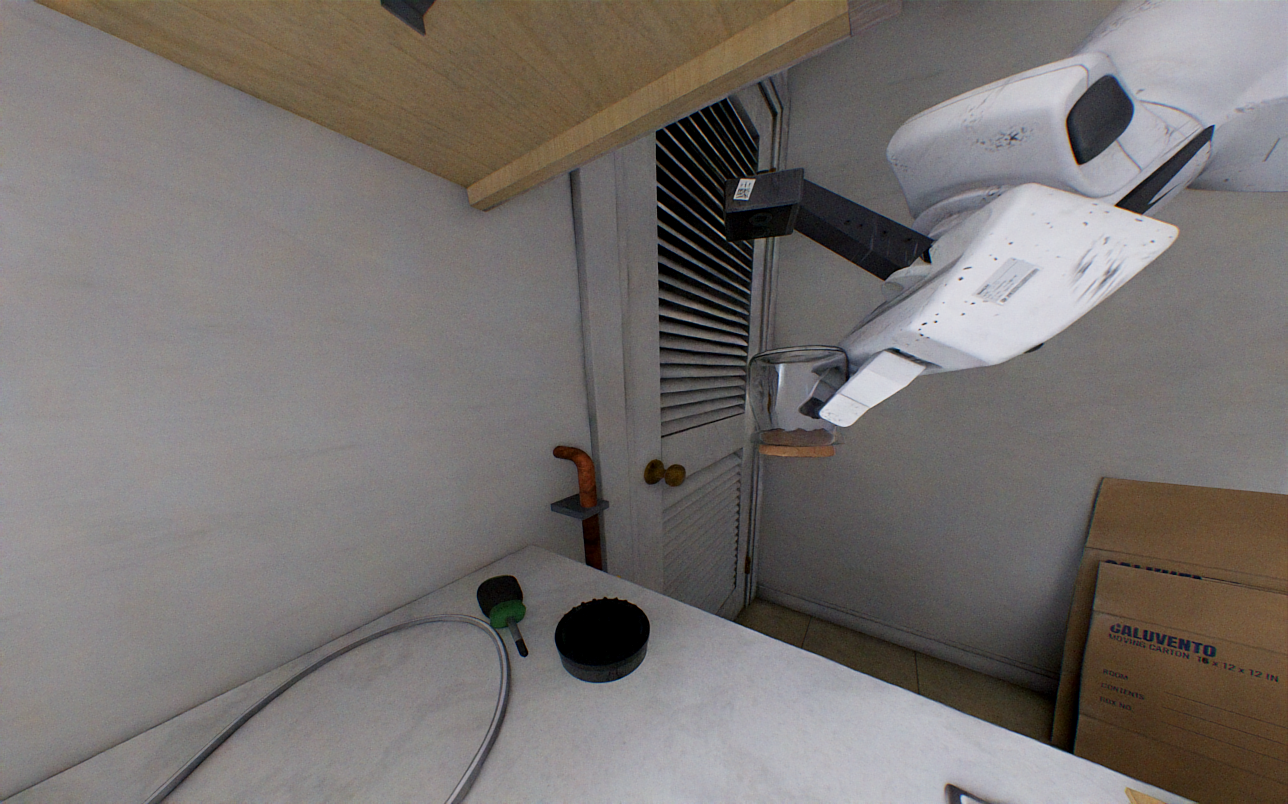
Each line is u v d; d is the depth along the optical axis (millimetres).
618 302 481
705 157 662
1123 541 802
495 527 389
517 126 238
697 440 796
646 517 656
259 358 226
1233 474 716
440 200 300
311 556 262
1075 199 109
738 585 1247
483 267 339
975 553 987
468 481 356
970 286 113
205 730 206
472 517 365
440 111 224
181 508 209
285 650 257
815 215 195
